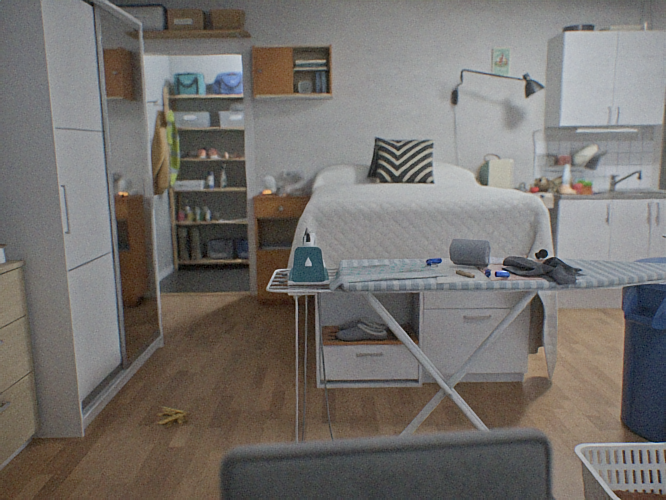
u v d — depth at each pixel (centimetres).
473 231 284.6
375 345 299.5
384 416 270.8
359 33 462.6
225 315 440.2
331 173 431.3
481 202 285.8
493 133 476.5
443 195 302.1
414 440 71.7
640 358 243.7
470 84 469.6
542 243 276.4
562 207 427.5
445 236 284.9
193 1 458.2
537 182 431.0
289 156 479.6
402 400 287.8
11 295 229.3
